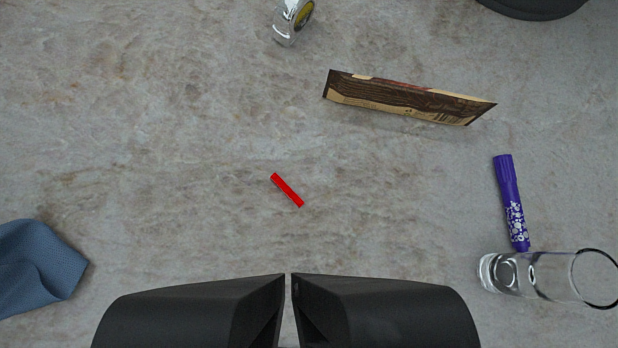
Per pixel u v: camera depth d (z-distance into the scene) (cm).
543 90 43.0
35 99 37.1
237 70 40.2
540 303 35.3
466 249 36.3
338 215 36.2
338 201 36.7
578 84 43.8
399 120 40.1
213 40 41.1
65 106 37.2
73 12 40.6
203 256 33.9
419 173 38.4
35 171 34.9
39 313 31.3
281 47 41.6
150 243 33.8
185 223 34.7
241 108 38.8
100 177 35.3
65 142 36.0
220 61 40.4
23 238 31.9
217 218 35.1
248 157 37.2
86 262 32.0
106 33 40.2
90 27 40.2
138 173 35.7
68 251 31.9
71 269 31.2
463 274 35.5
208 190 35.8
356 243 35.5
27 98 37.1
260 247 34.6
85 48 39.4
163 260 33.5
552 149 40.7
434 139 39.8
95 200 34.6
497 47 44.4
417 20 44.5
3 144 35.4
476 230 37.0
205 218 35.0
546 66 44.2
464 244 36.5
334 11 43.8
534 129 41.3
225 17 42.2
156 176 35.8
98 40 39.8
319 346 8.8
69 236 33.4
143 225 34.3
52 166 35.2
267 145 37.8
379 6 44.7
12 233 30.4
